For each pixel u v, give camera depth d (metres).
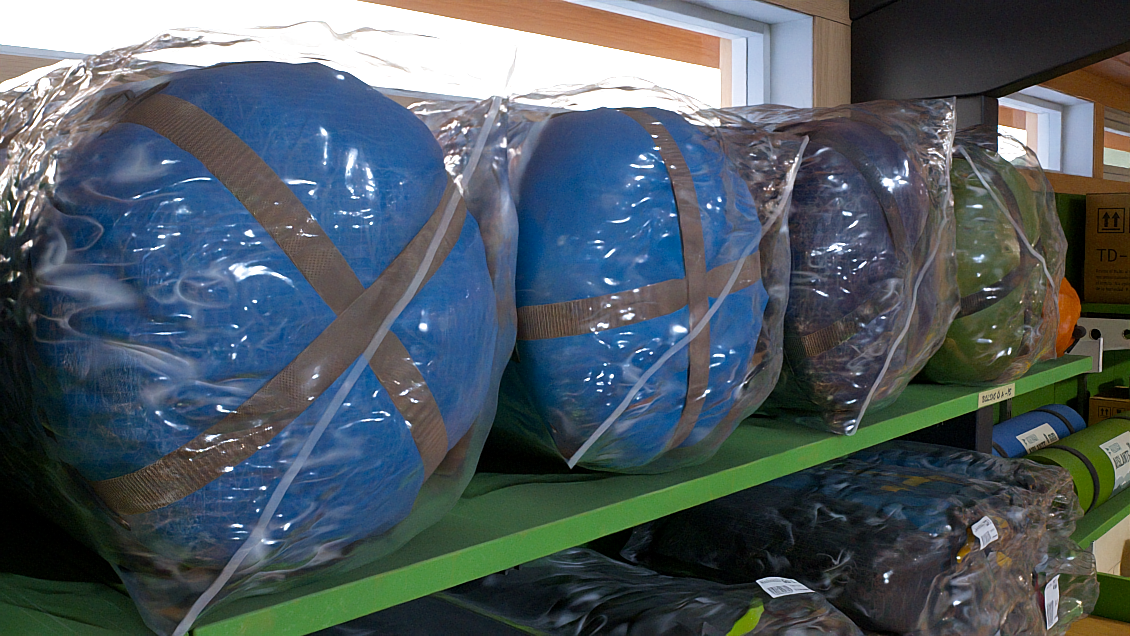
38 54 0.749
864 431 0.828
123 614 0.427
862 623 0.896
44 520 0.572
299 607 0.448
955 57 1.386
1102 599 2.135
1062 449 1.544
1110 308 2.155
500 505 0.601
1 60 0.663
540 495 0.623
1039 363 1.211
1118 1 1.240
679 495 0.648
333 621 0.461
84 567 0.490
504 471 0.687
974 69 1.369
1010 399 1.968
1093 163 2.380
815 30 1.419
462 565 0.517
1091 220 2.203
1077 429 1.862
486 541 0.530
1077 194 2.277
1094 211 2.198
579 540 0.580
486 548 0.528
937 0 1.398
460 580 0.516
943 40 1.396
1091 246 2.206
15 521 0.569
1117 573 2.694
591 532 0.588
